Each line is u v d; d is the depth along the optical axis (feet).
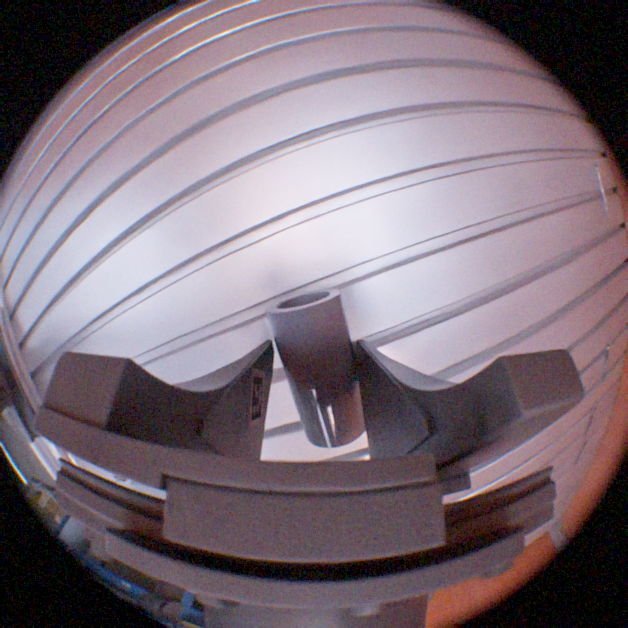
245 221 0.544
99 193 0.520
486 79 0.400
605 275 0.521
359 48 0.410
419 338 0.601
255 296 0.586
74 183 0.505
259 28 0.387
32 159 0.451
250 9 0.353
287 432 0.685
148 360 0.684
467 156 0.482
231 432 0.246
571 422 0.684
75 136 0.456
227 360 0.629
